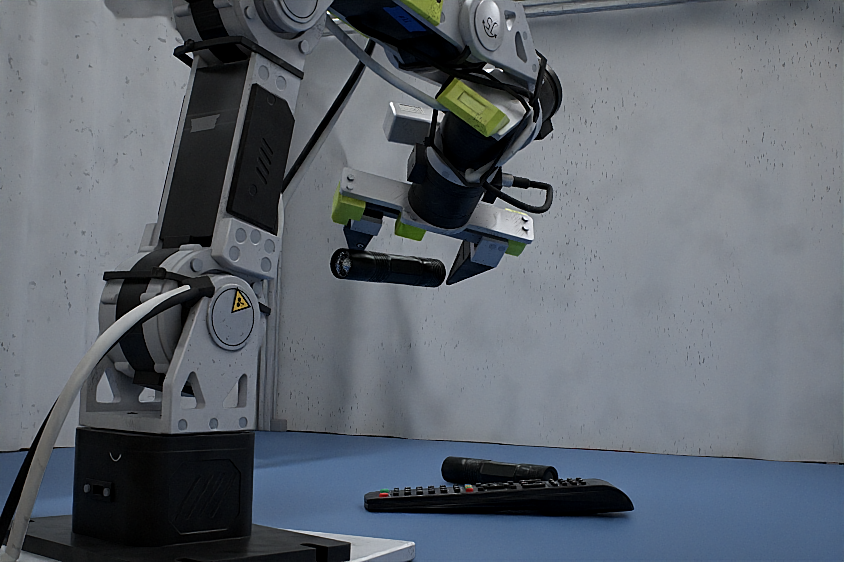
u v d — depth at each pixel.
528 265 1.697
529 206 0.916
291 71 0.720
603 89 1.676
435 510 0.941
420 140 0.987
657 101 1.642
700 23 1.618
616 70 1.671
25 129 1.389
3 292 1.369
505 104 0.894
